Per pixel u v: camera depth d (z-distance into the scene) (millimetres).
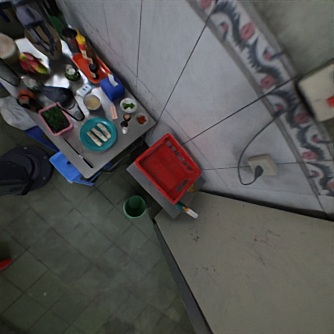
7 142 934
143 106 778
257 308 268
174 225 880
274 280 288
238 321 272
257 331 237
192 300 388
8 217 874
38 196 971
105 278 1057
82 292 975
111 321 1012
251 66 239
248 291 308
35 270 885
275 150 330
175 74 411
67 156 561
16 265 845
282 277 282
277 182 399
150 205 1308
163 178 753
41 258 913
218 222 609
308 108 213
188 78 385
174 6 257
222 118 401
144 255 1210
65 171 724
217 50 266
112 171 1220
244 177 523
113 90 611
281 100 240
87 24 555
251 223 472
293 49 179
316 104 179
